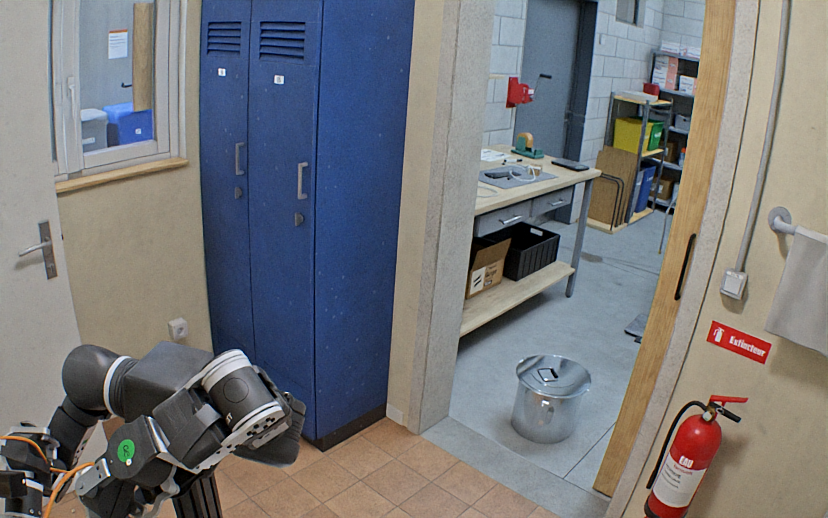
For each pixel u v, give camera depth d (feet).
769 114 4.086
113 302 7.440
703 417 4.843
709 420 4.860
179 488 1.938
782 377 4.581
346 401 7.843
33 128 4.881
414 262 7.496
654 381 6.358
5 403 5.328
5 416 5.350
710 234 4.791
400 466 7.698
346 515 6.782
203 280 8.523
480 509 7.011
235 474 7.231
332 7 5.508
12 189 4.881
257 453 2.413
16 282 5.186
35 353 5.571
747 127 4.318
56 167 6.385
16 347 5.342
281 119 6.235
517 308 12.225
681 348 5.255
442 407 8.567
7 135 4.656
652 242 16.669
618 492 6.148
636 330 11.381
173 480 1.928
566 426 8.173
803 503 4.559
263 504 6.799
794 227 4.033
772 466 4.780
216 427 1.863
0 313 5.091
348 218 6.737
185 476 1.982
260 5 6.005
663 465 5.255
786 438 4.633
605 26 15.445
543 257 12.304
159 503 1.901
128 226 7.280
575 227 17.294
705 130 5.240
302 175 6.225
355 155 6.483
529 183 10.167
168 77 7.183
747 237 4.514
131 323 7.764
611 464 7.037
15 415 5.467
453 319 7.945
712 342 5.038
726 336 4.922
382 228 7.233
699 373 5.208
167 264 7.950
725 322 4.908
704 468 4.888
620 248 15.966
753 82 4.158
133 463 1.767
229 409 1.861
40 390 5.715
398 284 7.802
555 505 7.089
